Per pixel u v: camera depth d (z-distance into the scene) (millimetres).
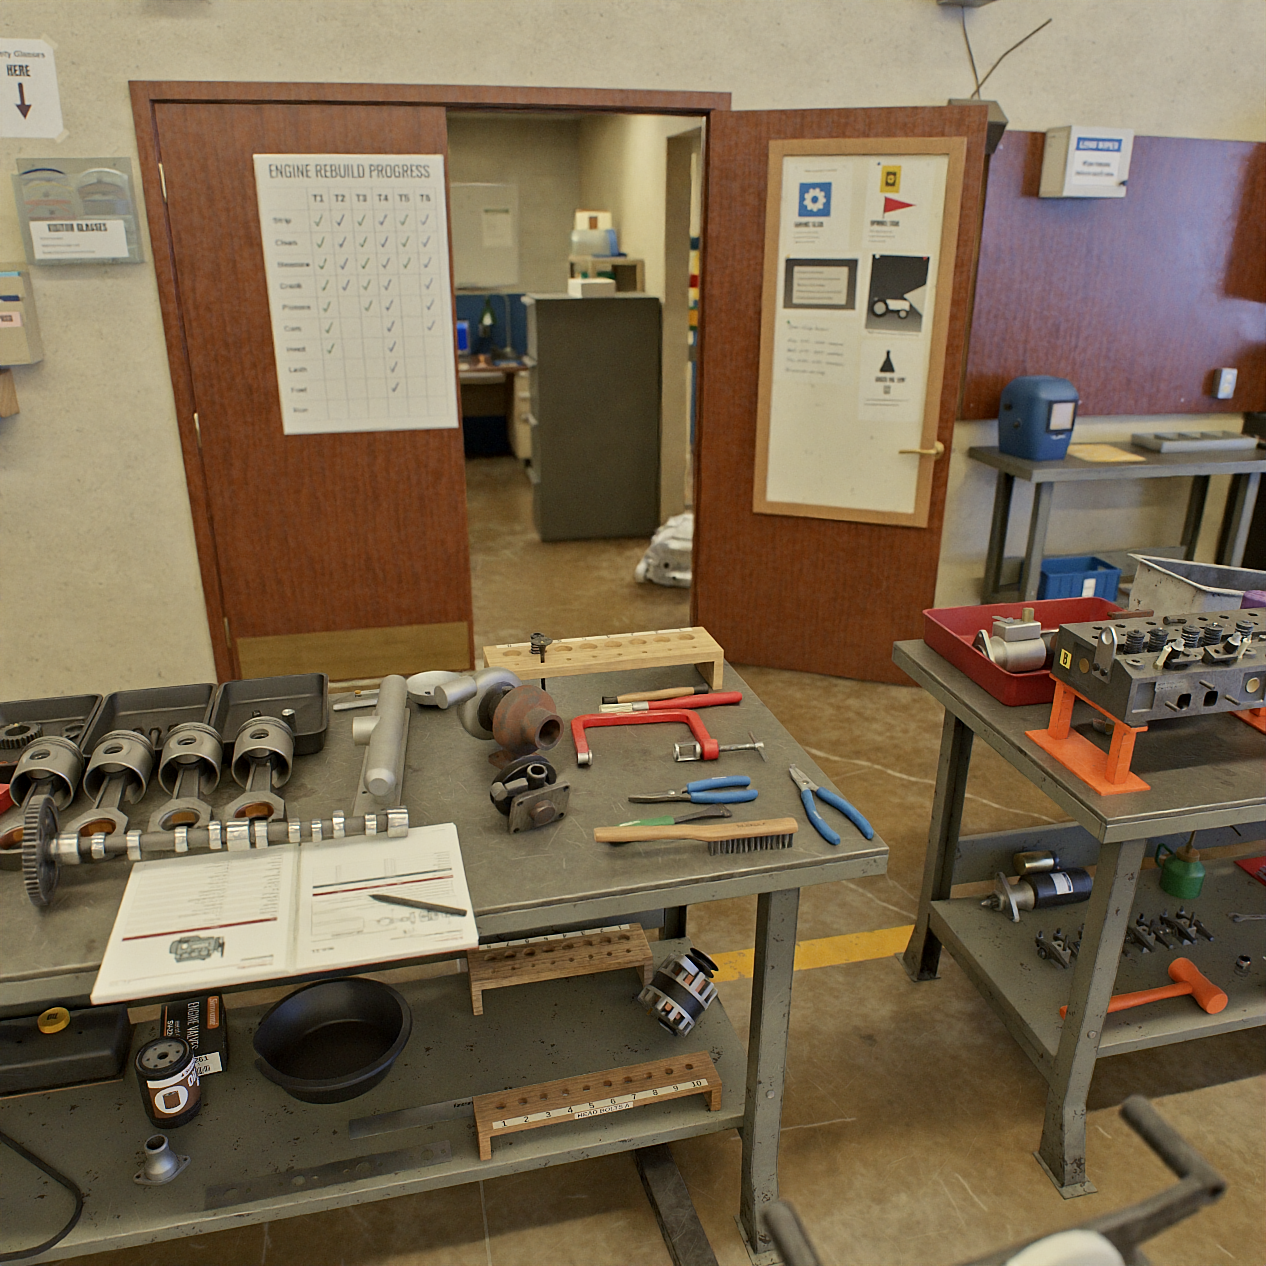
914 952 2461
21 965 1238
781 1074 1706
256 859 1434
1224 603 2045
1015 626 2015
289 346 3560
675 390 5694
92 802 1594
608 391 5648
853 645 4038
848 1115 2082
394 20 3270
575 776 1679
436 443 3790
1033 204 3878
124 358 3462
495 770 1696
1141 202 3966
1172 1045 2254
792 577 4021
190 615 3825
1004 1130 2043
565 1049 1929
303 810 1577
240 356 3539
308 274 3490
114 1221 1576
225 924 1299
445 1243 1812
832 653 4078
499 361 7366
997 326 4027
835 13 3540
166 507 3667
